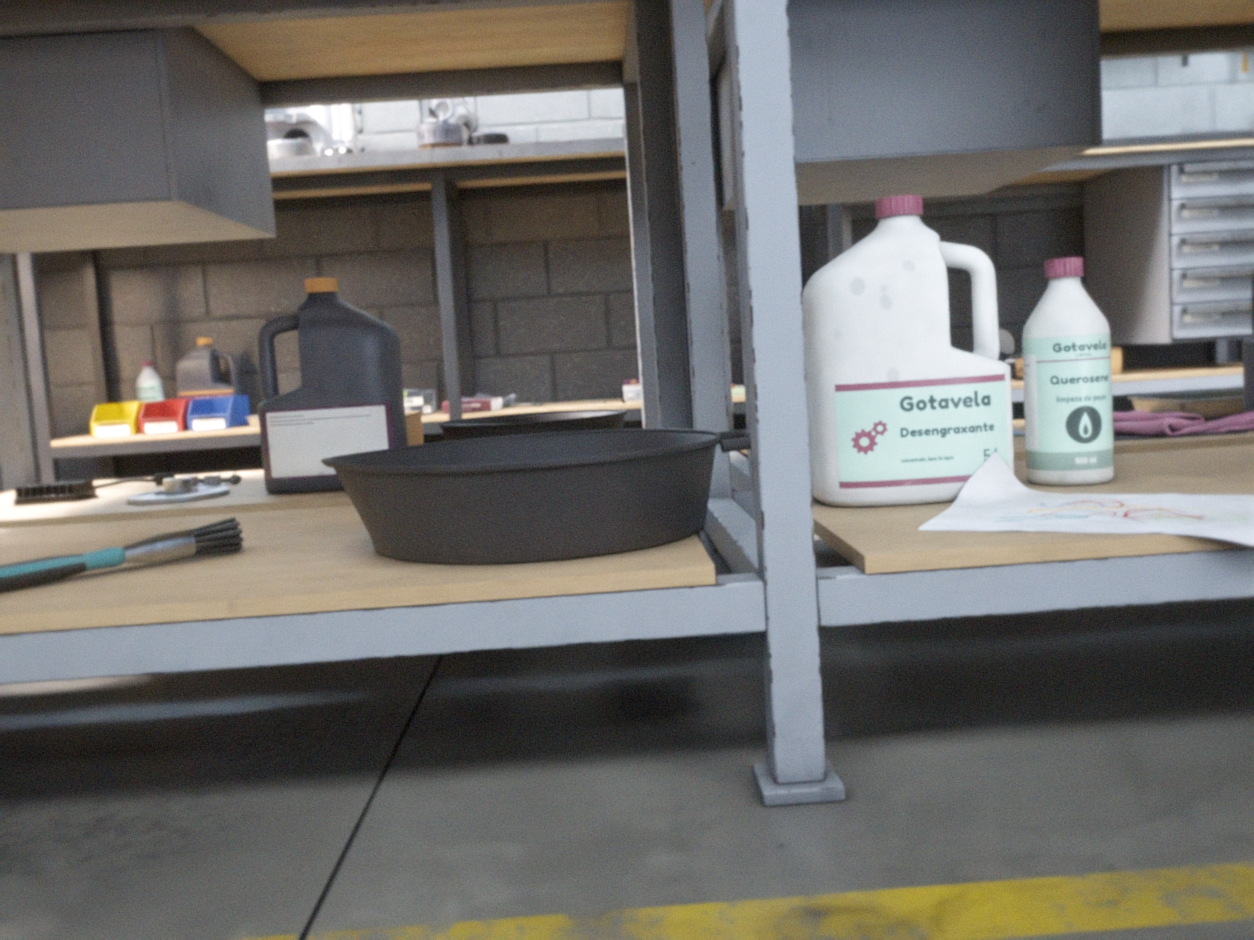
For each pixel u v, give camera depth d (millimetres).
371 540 1134
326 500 1540
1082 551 897
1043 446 1207
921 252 1132
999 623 1410
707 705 1160
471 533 946
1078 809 854
